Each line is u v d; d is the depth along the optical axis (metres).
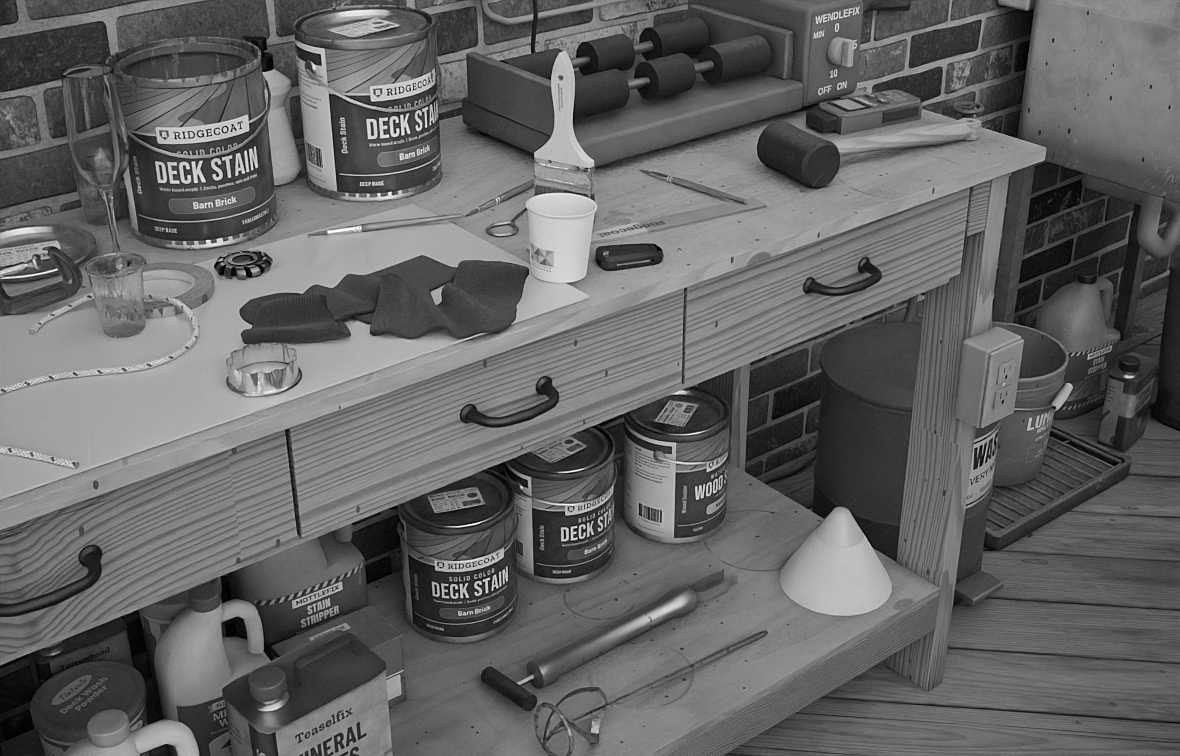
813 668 2.091
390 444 1.457
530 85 1.832
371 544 2.336
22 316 1.499
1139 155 2.678
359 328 1.468
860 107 1.991
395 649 1.966
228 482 1.353
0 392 1.349
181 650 1.788
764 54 2.008
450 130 2.011
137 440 1.278
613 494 2.252
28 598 1.267
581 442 2.249
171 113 1.580
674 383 1.687
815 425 2.960
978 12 2.810
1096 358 3.035
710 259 1.618
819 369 2.908
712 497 2.322
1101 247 3.402
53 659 1.842
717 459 2.298
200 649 1.789
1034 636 2.448
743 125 2.020
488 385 1.510
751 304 1.722
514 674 2.060
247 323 1.480
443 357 1.420
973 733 2.242
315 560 1.967
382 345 1.435
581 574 2.244
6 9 1.696
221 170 1.623
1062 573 2.602
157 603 1.877
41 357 1.418
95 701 1.792
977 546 2.512
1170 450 2.968
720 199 1.777
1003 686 2.337
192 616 1.805
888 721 2.267
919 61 2.753
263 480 1.377
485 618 2.114
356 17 1.810
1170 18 3.076
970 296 2.020
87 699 1.795
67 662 1.857
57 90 1.767
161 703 1.851
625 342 1.613
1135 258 3.303
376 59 1.701
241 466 1.355
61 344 1.442
